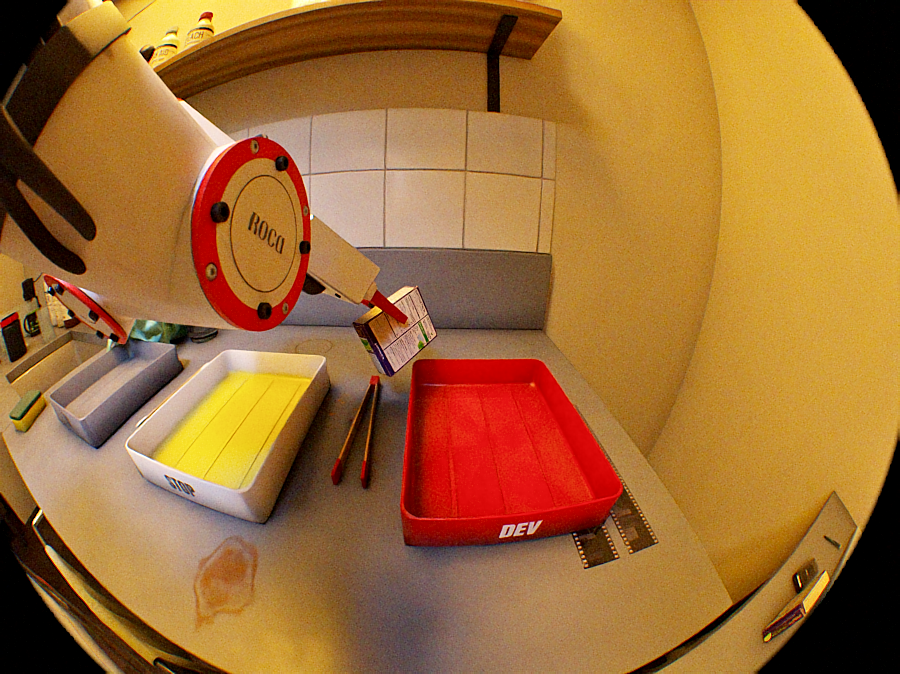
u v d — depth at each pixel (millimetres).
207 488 168
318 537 186
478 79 460
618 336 652
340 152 505
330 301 591
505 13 290
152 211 56
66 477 113
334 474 238
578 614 117
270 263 111
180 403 270
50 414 172
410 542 184
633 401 726
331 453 281
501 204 545
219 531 165
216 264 78
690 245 569
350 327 608
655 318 637
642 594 115
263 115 469
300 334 565
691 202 531
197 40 288
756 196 388
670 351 673
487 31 353
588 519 180
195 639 63
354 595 142
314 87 456
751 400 427
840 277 156
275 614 112
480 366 392
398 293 357
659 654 57
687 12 297
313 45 374
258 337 541
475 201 543
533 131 493
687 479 602
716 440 527
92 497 120
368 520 209
